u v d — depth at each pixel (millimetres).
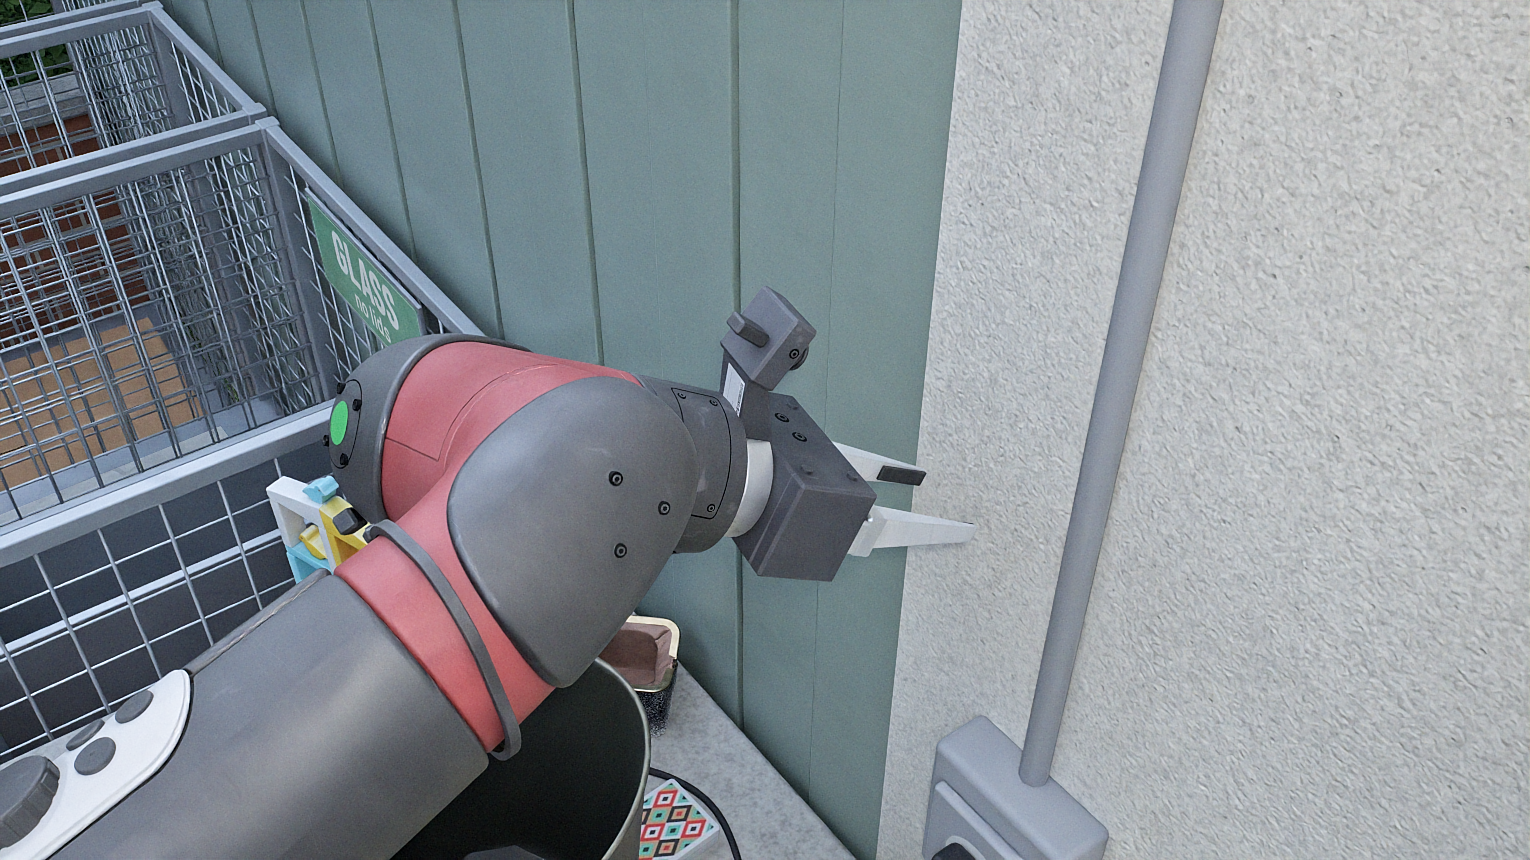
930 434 784
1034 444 710
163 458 2224
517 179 1165
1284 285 541
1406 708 573
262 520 1698
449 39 1159
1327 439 553
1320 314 533
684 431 488
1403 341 507
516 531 434
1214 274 568
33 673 1397
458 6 1127
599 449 458
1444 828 581
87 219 2858
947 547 815
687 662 1263
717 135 863
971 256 693
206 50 1878
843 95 741
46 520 1109
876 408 834
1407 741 579
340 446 560
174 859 377
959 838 837
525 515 437
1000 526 763
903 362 791
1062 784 811
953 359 739
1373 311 512
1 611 1124
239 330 2255
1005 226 663
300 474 1696
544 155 1091
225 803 385
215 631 1511
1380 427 530
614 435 464
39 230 2810
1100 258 619
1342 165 499
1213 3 505
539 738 921
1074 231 626
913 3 666
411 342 567
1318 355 541
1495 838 560
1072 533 684
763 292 639
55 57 2793
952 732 843
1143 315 594
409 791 415
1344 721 605
